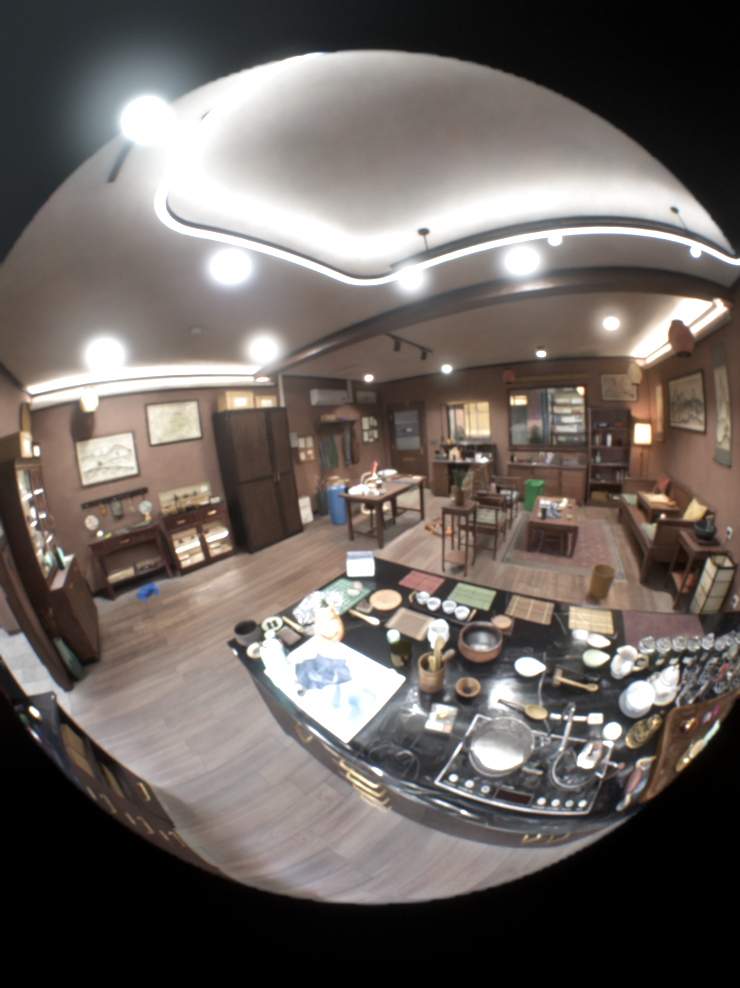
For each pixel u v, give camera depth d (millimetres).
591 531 3043
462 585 1231
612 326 2050
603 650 622
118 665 1291
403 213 925
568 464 4037
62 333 924
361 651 887
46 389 1533
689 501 1656
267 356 3188
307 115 287
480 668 732
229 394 3265
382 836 451
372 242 1175
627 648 510
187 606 2314
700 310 835
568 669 590
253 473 3549
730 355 618
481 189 694
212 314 1711
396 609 1121
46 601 934
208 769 724
